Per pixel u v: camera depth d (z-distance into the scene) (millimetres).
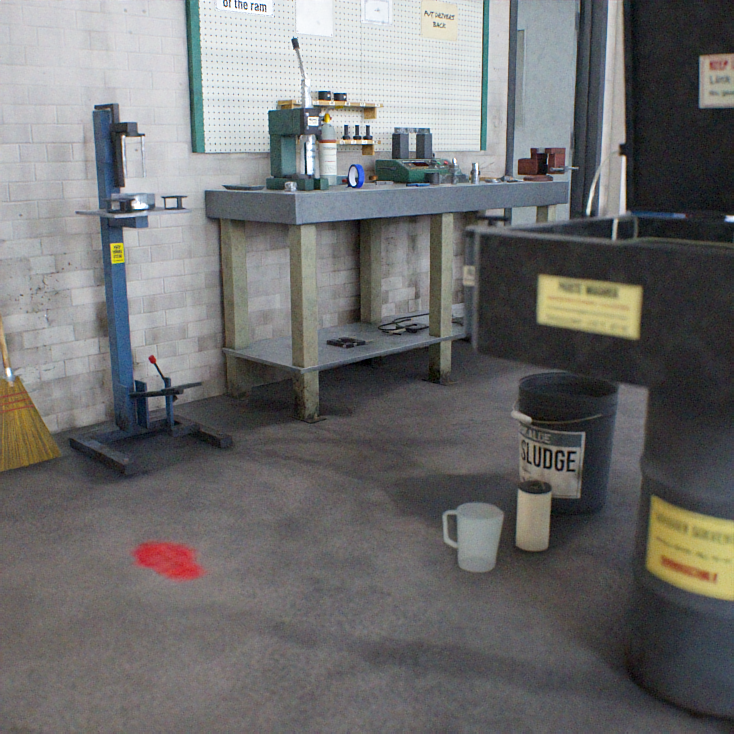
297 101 3734
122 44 3267
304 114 3340
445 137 4570
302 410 3483
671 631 1649
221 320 3813
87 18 3154
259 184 3826
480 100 4712
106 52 3229
